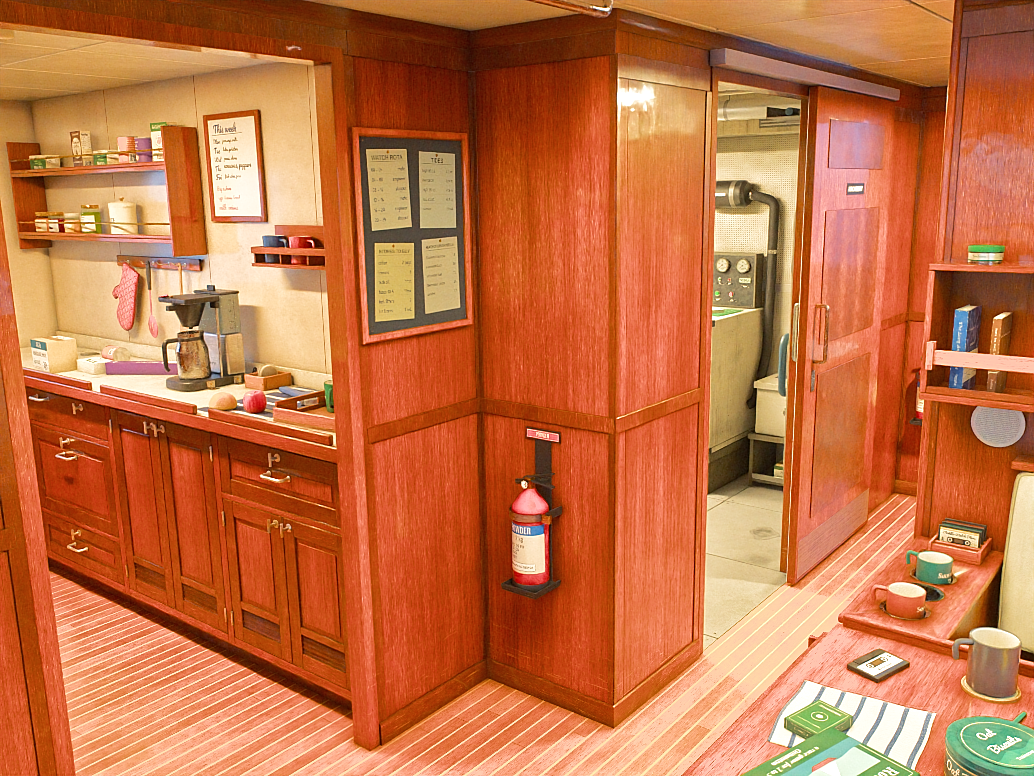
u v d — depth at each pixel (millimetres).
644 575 2862
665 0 2304
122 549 3570
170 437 3218
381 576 2670
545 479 2794
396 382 2626
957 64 2264
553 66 2537
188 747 2749
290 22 2202
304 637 2926
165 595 3423
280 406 2924
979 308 2301
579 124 2518
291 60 2256
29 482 1848
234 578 3109
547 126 2584
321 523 2758
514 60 2608
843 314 3837
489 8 2364
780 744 1474
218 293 3424
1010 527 2278
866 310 4060
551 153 2591
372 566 2631
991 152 2258
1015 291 2278
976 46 2238
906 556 2301
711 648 3284
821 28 2752
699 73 2754
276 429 2746
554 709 2915
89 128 4094
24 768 1914
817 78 3321
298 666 2969
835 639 1814
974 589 2178
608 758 2659
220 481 3058
